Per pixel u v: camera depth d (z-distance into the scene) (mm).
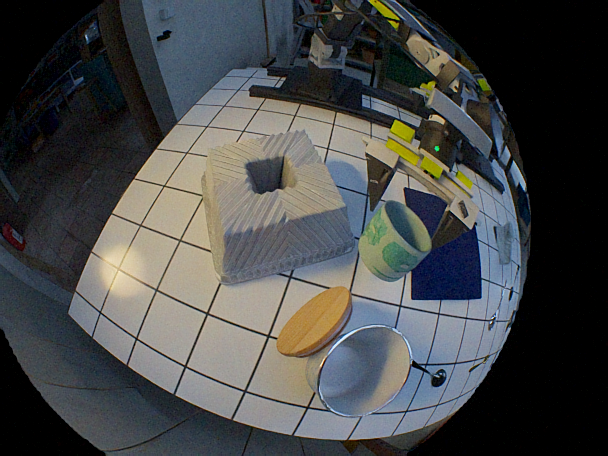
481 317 272
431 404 211
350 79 588
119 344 331
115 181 1649
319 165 348
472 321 277
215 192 339
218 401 284
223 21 995
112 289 382
